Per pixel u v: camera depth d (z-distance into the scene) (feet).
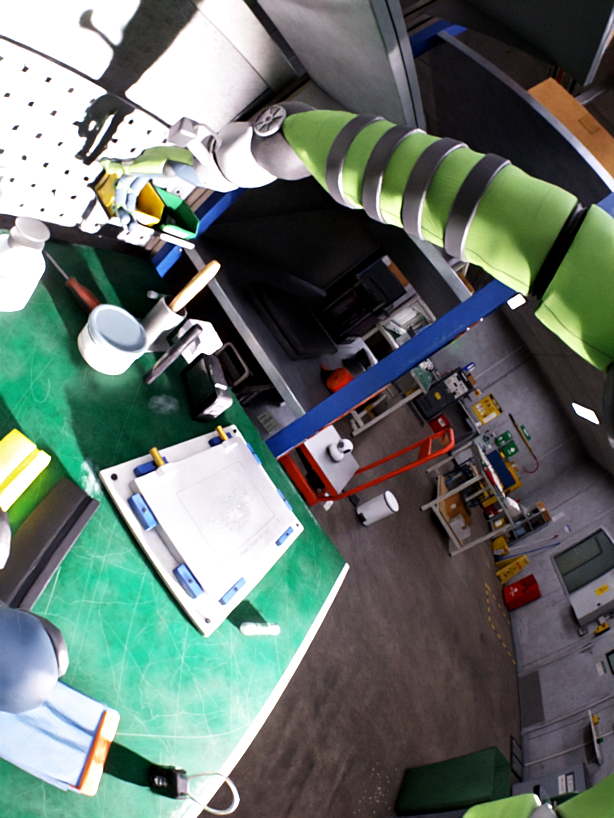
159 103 1.456
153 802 0.553
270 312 2.590
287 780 2.972
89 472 1.153
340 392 2.134
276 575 1.580
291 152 0.894
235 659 1.128
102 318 1.421
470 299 1.792
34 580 0.766
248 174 1.047
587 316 0.536
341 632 5.652
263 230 3.213
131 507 1.179
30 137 1.070
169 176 1.136
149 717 0.764
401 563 9.170
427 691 6.301
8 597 0.675
